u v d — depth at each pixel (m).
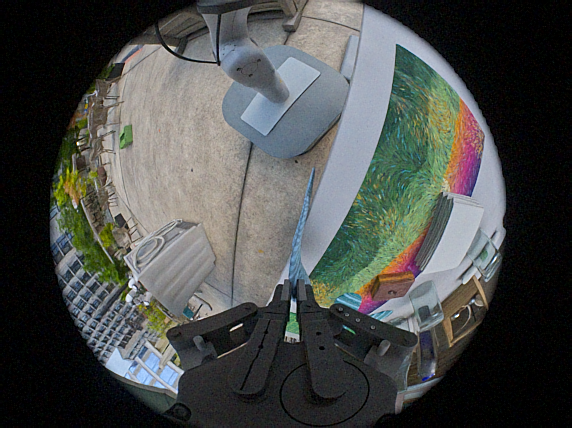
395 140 0.098
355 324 0.051
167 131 0.920
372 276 0.190
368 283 0.200
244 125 0.498
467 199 0.060
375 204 0.140
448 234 0.084
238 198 1.052
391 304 0.216
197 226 1.308
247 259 1.387
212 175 1.019
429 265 0.113
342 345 0.053
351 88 0.088
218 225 1.273
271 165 0.855
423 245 0.131
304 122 0.435
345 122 0.110
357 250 0.177
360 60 0.063
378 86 0.074
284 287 0.103
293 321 0.356
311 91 0.363
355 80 0.081
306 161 0.781
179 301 0.979
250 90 0.410
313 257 0.207
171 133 0.921
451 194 0.081
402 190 0.119
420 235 0.131
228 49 0.114
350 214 0.156
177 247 1.042
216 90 0.658
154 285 0.752
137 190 1.646
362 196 0.141
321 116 0.406
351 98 0.094
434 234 0.107
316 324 0.052
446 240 0.088
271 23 0.274
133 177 1.529
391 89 0.069
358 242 0.170
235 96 0.435
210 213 1.230
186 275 1.120
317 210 0.168
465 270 0.098
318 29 0.263
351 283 0.211
